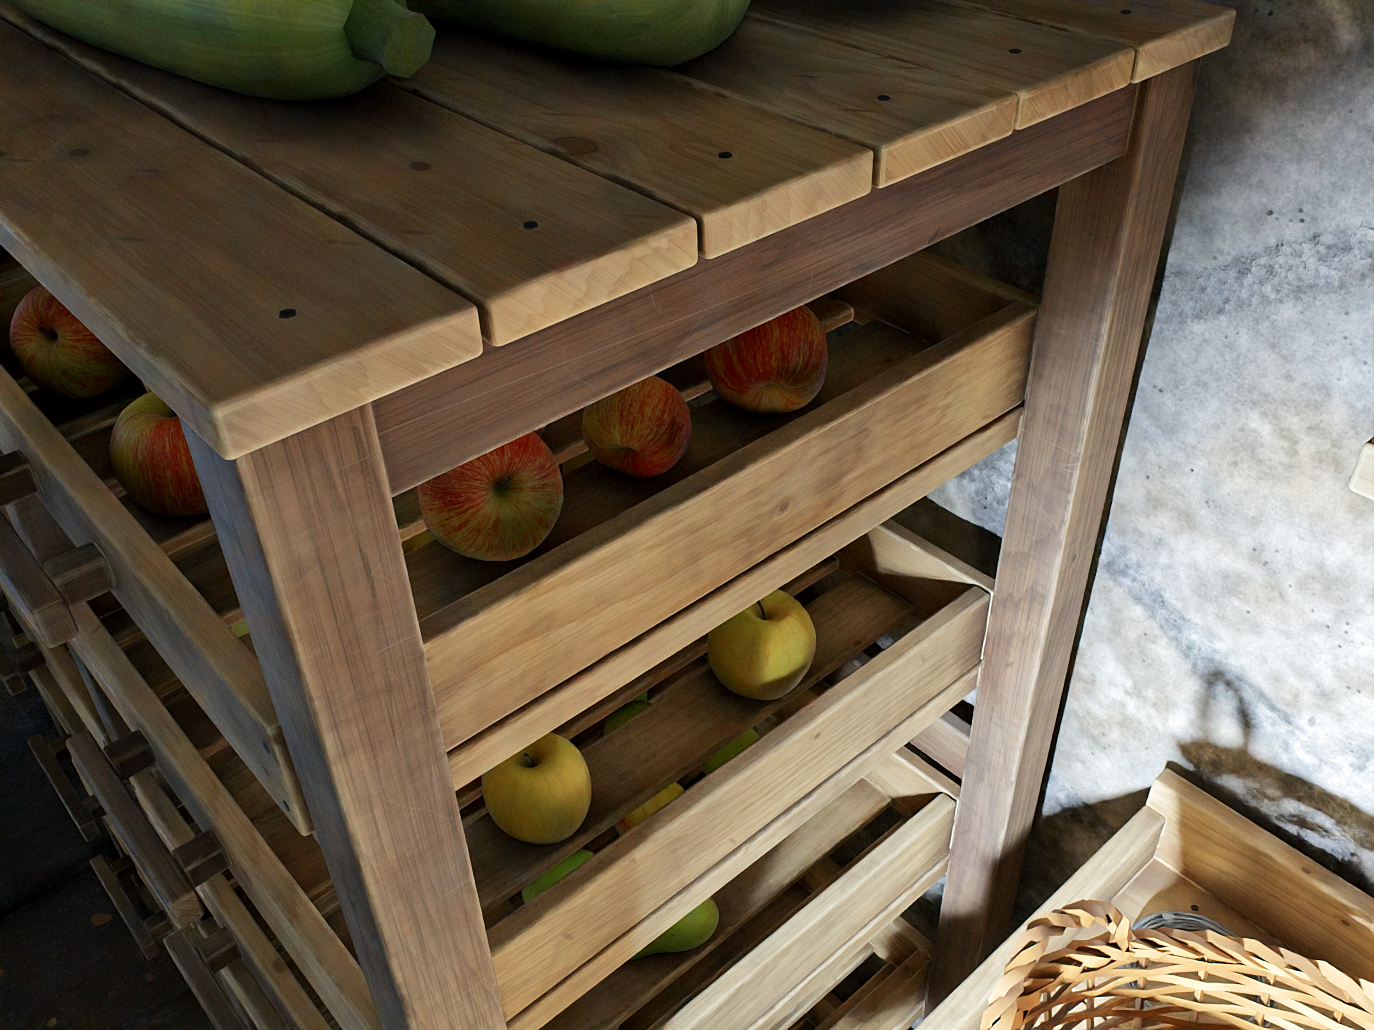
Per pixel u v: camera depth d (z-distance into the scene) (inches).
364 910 19.20
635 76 20.82
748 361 26.66
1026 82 20.12
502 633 20.72
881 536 35.93
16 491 25.74
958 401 27.49
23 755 69.52
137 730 31.30
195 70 19.77
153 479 24.76
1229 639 30.86
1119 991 26.46
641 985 36.06
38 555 35.23
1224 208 26.13
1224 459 28.71
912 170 18.73
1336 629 28.31
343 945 25.20
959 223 21.61
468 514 22.89
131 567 21.44
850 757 31.92
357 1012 23.94
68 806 51.35
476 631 20.27
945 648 32.85
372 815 17.74
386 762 17.44
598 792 30.84
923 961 43.76
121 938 71.79
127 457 24.73
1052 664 33.46
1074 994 26.05
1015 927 43.47
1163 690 33.23
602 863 26.61
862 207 19.58
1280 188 25.04
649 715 32.90
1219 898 33.34
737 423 28.34
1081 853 38.85
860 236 19.88
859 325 36.46
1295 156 24.53
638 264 15.77
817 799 31.44
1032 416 29.25
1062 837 39.22
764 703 33.15
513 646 21.06
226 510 14.88
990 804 36.94
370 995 24.21
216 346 13.68
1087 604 34.05
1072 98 20.82
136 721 31.40
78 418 29.26
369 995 24.21
